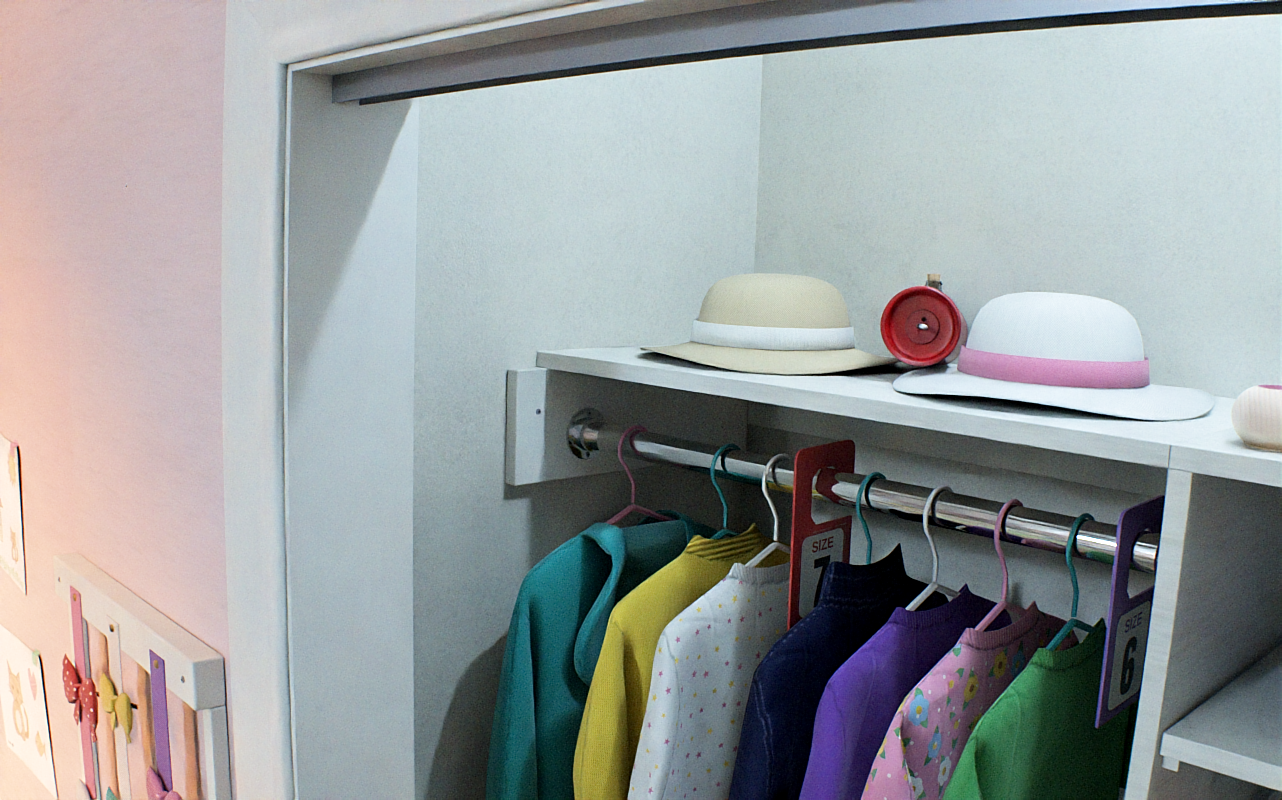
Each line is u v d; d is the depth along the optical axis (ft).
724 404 4.904
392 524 3.331
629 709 3.689
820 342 3.916
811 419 4.768
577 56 2.305
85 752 4.384
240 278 3.121
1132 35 3.708
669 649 3.435
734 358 3.845
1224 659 2.936
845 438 4.649
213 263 3.354
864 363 3.817
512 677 3.839
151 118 3.662
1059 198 3.965
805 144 4.762
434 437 4.007
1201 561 2.688
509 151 4.063
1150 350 3.766
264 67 2.986
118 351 4.011
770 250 4.943
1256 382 3.509
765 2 1.948
